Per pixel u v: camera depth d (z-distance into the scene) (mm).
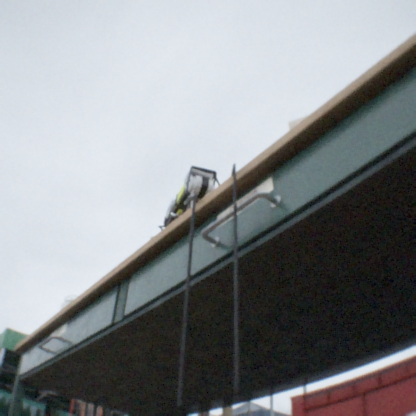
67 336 1132
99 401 1482
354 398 558
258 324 863
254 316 834
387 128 525
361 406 535
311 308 803
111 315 950
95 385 1300
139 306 857
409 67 539
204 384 1208
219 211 782
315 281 724
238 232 697
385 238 624
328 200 567
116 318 925
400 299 777
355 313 821
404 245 637
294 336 909
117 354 1042
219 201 773
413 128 485
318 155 622
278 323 857
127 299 921
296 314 824
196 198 804
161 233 876
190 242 701
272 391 1258
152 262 909
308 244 641
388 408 502
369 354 1009
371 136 544
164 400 1388
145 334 926
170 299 790
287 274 708
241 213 718
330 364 1059
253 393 1277
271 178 696
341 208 574
